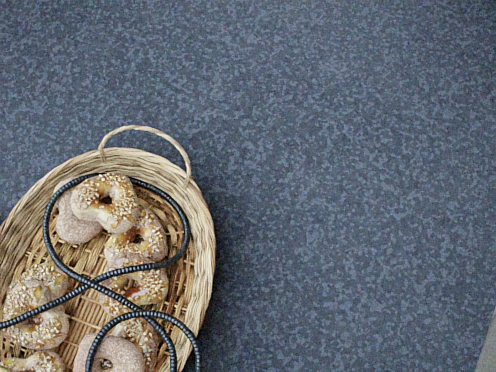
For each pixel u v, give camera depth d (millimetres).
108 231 990
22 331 932
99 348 914
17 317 915
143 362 919
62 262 969
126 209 987
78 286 1013
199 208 1021
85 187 994
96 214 986
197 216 1025
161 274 980
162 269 991
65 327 938
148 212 1028
